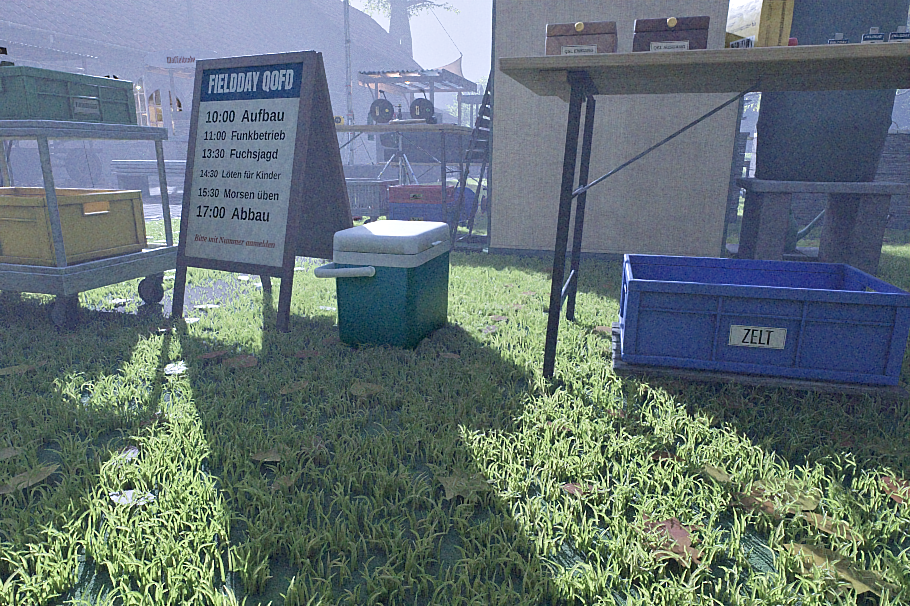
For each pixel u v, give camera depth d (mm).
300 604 754
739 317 1397
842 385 1368
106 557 839
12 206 1832
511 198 3160
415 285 1653
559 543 859
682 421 1197
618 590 781
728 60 1160
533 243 3184
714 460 1095
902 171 4409
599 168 2999
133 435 1180
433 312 1829
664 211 2961
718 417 1257
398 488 997
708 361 1430
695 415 1259
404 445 1116
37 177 10477
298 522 923
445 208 3988
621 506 951
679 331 1439
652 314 1445
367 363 1591
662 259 1769
